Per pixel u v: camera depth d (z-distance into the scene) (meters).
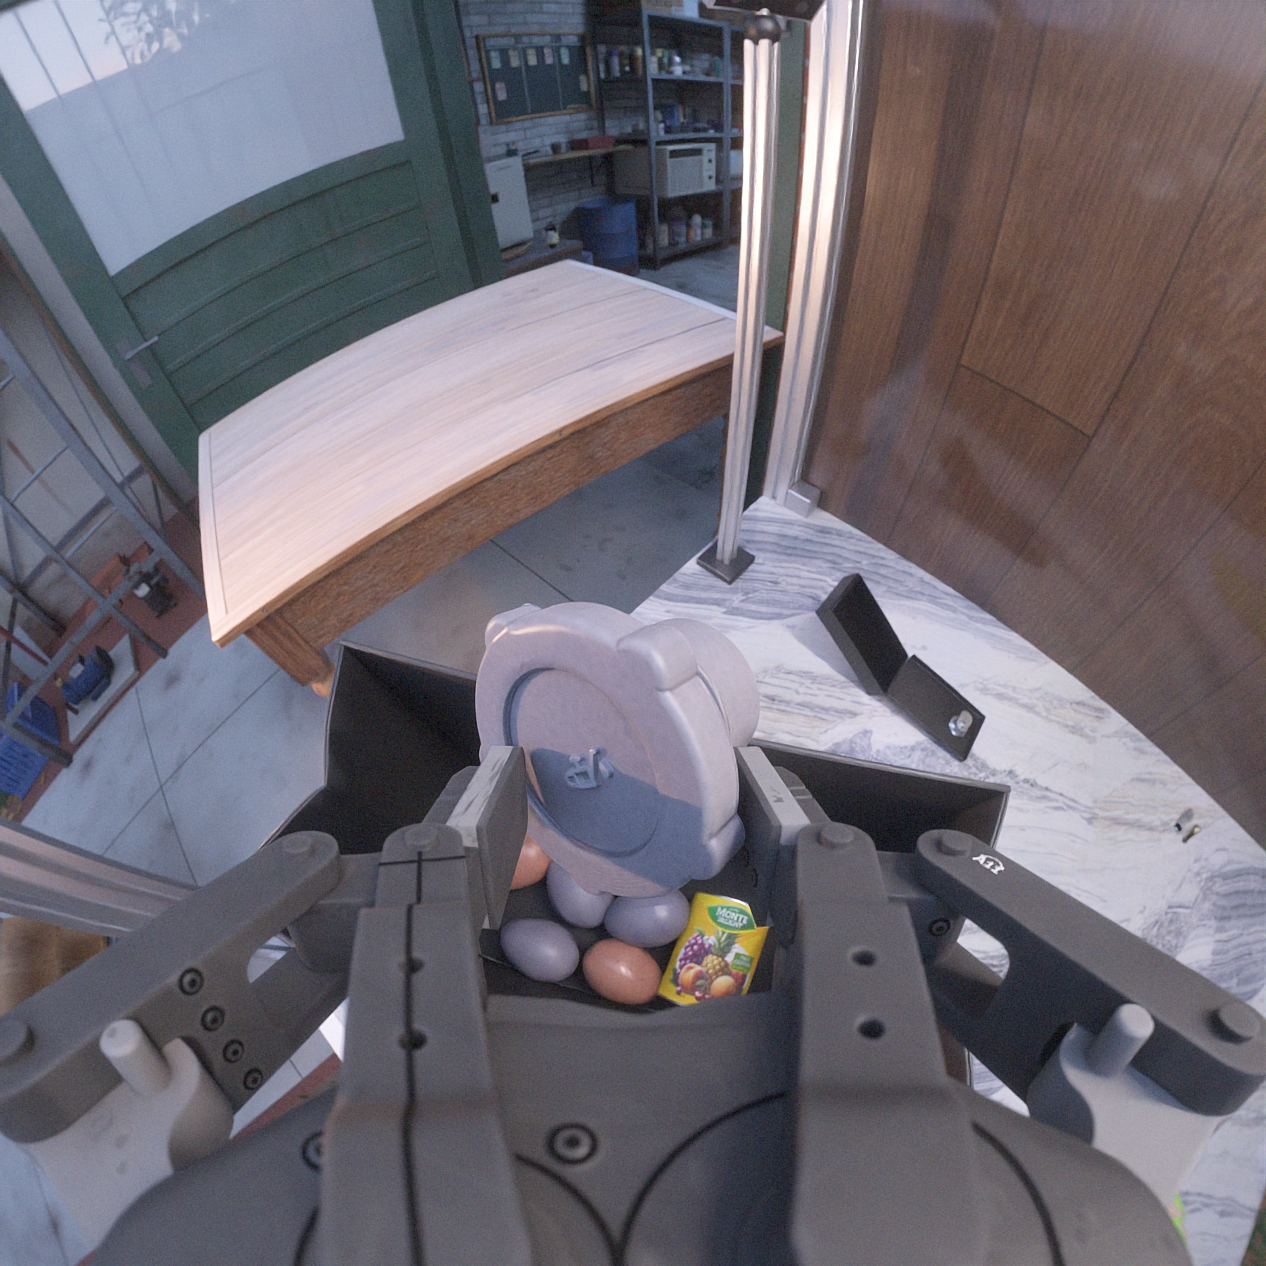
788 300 0.906
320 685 0.856
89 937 0.912
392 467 0.774
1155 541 0.366
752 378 0.450
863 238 0.411
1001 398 0.427
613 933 0.409
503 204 1.947
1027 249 0.297
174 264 0.845
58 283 0.996
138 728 1.411
